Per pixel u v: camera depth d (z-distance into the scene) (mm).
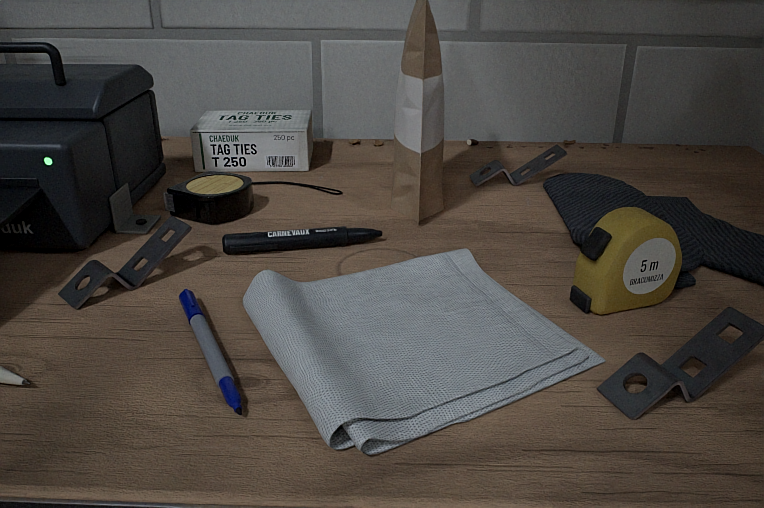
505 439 345
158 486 313
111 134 569
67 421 354
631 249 439
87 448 335
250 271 517
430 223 607
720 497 309
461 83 851
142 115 638
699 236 571
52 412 360
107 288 489
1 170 502
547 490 313
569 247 562
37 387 380
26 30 835
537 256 546
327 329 419
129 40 837
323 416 336
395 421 345
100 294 481
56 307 463
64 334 432
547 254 549
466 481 318
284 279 460
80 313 456
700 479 319
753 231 597
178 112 877
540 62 837
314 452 335
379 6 812
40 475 318
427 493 311
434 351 403
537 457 333
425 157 581
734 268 514
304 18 820
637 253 441
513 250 556
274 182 699
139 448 336
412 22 573
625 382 376
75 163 506
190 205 598
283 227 596
